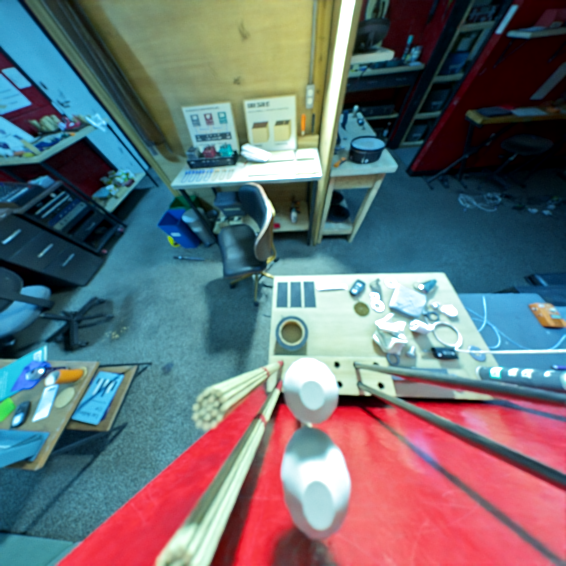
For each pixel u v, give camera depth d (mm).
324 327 479
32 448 692
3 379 861
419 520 105
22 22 1656
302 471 75
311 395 87
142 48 936
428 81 2076
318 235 1679
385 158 1067
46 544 744
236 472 80
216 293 1543
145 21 859
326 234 1665
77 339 1326
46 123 1667
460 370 400
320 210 1327
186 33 889
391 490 127
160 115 1199
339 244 1748
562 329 578
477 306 642
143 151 1412
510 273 1425
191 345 1306
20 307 1062
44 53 1801
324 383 91
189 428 1035
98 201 2107
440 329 452
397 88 2459
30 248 1332
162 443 1007
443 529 99
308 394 87
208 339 1321
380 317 482
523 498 122
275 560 83
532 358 540
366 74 2075
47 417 772
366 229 1834
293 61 968
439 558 85
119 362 1279
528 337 573
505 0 1630
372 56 698
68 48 937
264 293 1504
